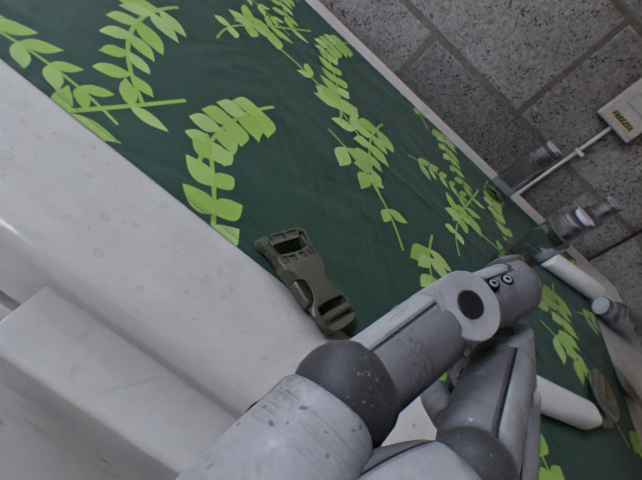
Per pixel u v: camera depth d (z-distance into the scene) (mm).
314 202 326
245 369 210
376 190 402
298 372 96
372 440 89
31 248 188
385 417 89
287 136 358
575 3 750
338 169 380
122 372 194
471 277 114
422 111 650
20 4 254
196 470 77
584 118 841
